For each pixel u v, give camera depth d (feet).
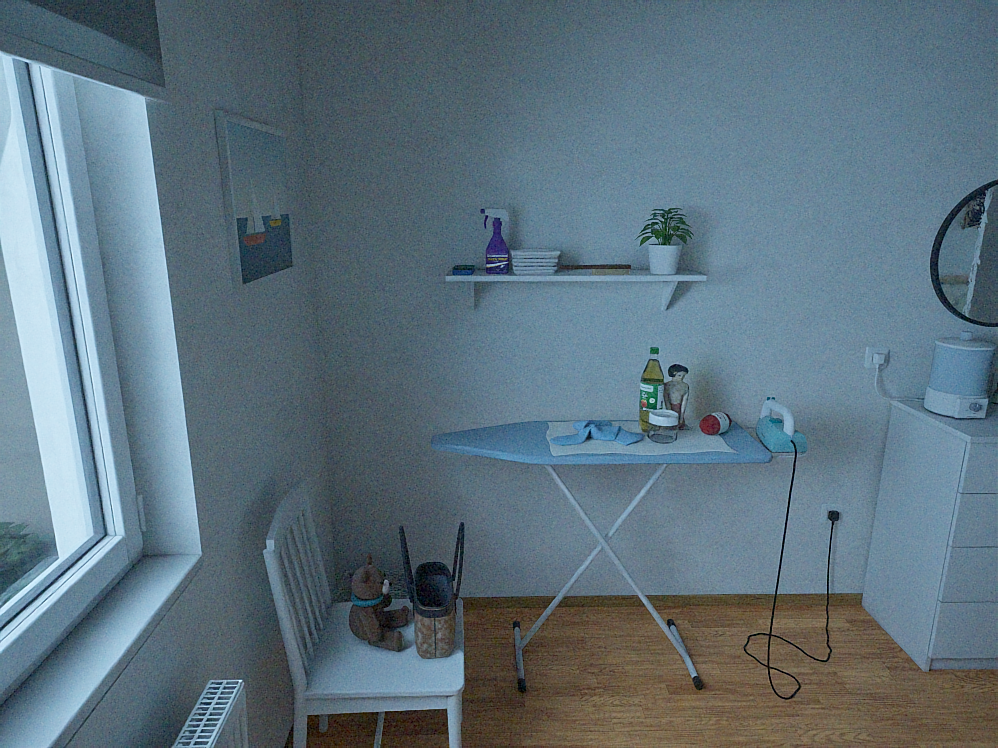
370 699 5.848
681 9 7.648
